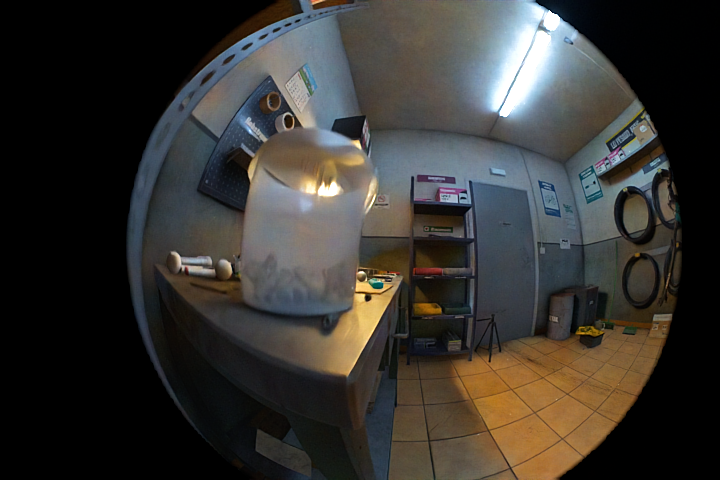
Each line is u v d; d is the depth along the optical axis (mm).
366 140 1288
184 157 128
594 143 1181
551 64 509
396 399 806
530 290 1821
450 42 740
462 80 1229
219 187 317
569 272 1839
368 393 77
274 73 336
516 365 1134
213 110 158
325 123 1019
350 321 140
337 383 53
